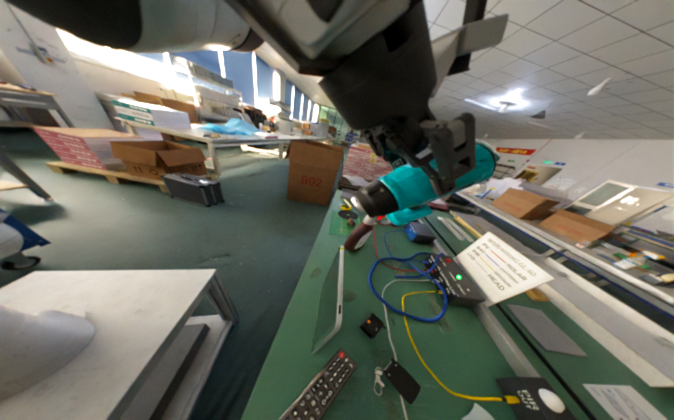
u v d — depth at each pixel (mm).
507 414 310
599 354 480
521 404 307
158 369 532
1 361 235
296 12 64
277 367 294
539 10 2016
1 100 1812
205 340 683
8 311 241
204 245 1272
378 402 284
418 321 439
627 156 5002
